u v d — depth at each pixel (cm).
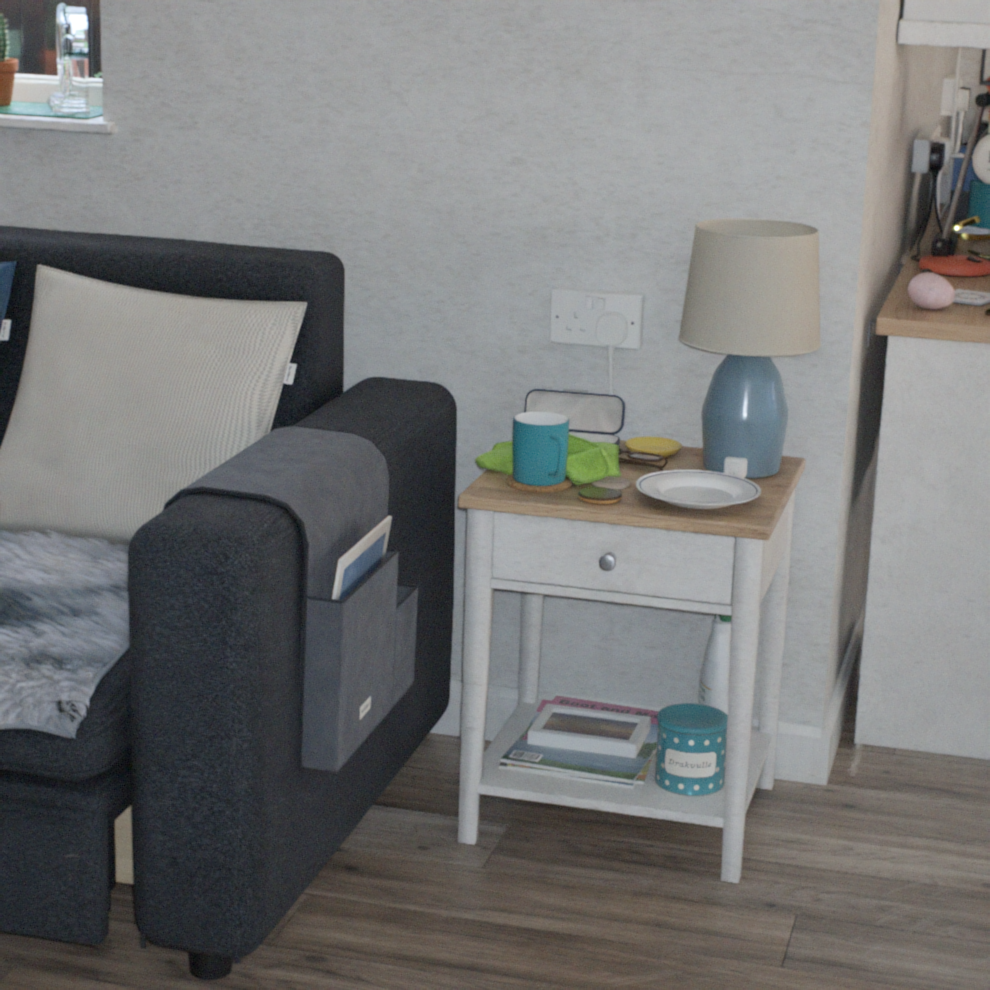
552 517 303.1
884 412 348.3
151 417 320.1
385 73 336.9
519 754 326.2
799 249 307.2
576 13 326.6
